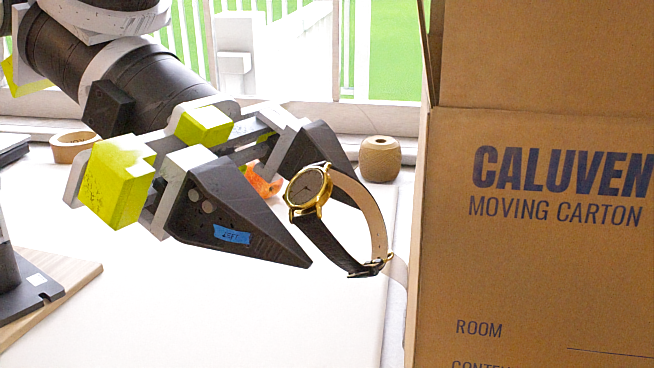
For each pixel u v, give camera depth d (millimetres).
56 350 571
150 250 756
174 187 223
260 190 867
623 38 292
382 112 1114
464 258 373
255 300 649
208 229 226
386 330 614
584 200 340
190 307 637
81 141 1134
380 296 655
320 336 589
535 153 332
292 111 1149
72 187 214
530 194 344
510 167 339
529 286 373
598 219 344
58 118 1266
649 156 321
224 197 216
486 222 358
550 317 382
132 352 568
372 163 966
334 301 647
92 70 268
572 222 347
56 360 558
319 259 732
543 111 321
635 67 298
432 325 403
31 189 946
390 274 718
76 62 273
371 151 963
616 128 318
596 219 344
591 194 337
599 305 371
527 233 356
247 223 218
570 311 377
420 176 394
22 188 950
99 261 731
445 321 400
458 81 321
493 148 335
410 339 459
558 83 310
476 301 387
